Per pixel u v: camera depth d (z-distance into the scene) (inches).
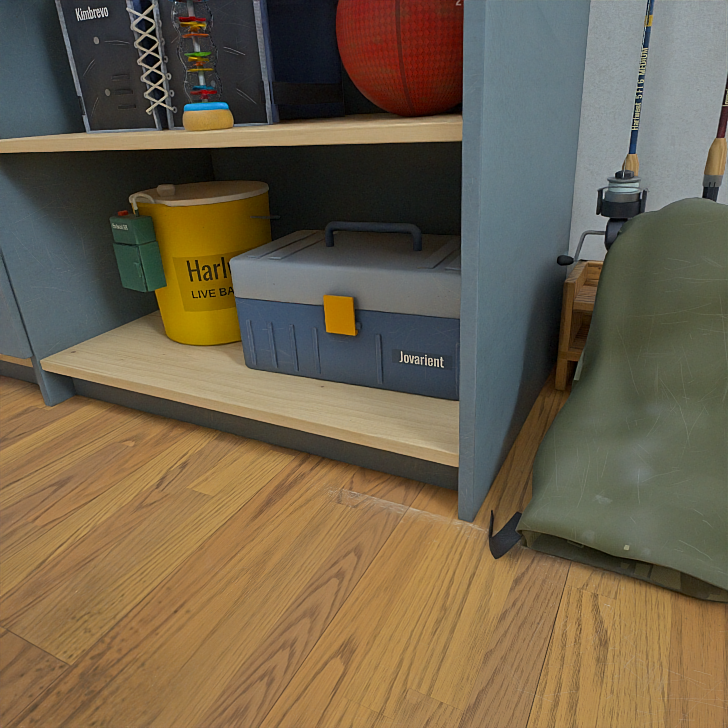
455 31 26.14
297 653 22.49
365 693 20.81
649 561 22.92
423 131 22.82
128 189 46.12
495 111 22.30
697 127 36.44
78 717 20.60
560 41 30.36
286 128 25.88
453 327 30.63
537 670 21.25
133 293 48.03
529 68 25.74
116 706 20.90
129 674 22.07
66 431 39.53
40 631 24.16
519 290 30.35
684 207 27.19
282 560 27.14
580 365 29.59
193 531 29.37
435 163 44.16
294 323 34.91
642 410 26.94
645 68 33.39
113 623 24.33
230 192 39.37
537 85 27.44
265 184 42.33
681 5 34.47
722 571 22.65
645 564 25.10
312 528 29.06
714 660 21.21
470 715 19.85
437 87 27.93
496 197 24.11
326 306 32.88
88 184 42.96
